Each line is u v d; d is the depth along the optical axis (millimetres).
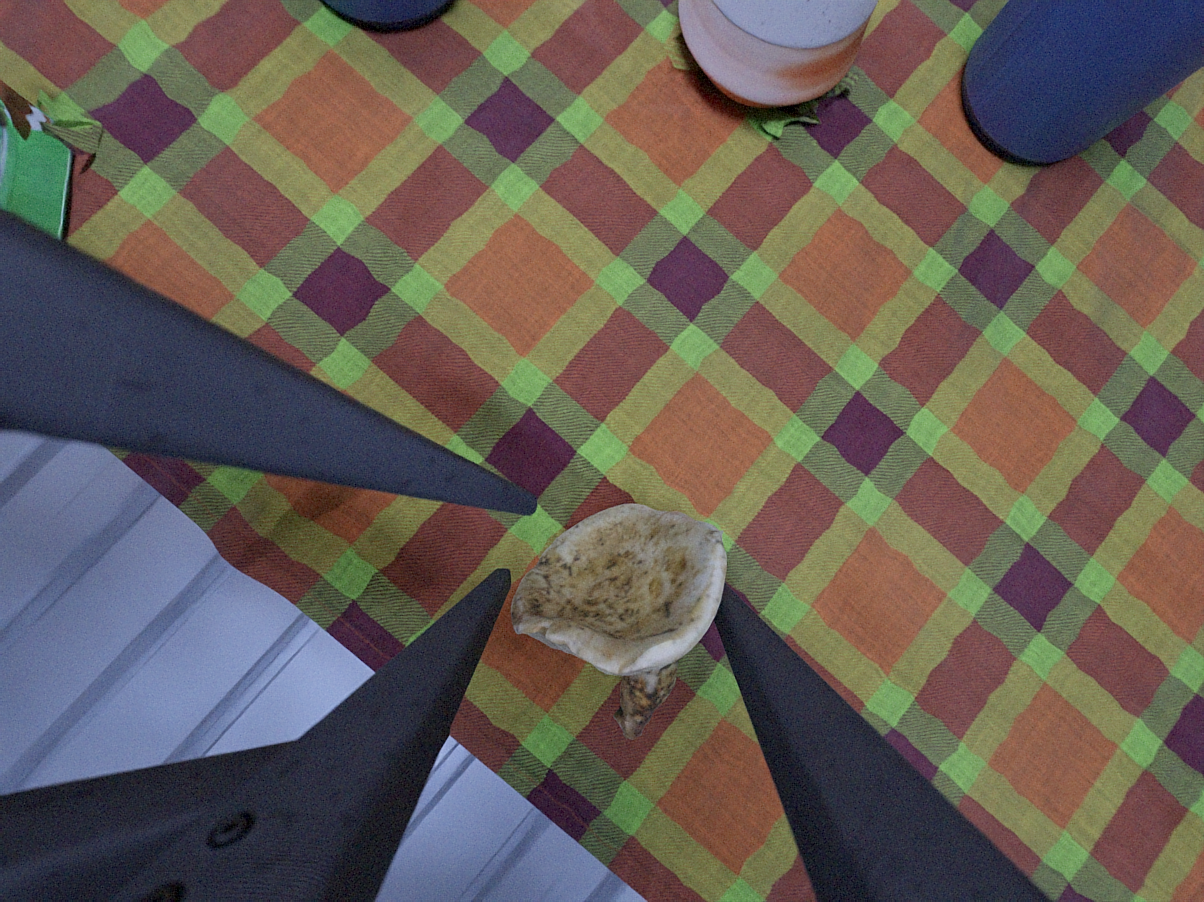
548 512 185
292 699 174
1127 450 207
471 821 177
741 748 185
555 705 181
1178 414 210
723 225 199
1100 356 209
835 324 200
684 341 194
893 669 192
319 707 175
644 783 182
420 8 185
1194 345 213
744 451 193
